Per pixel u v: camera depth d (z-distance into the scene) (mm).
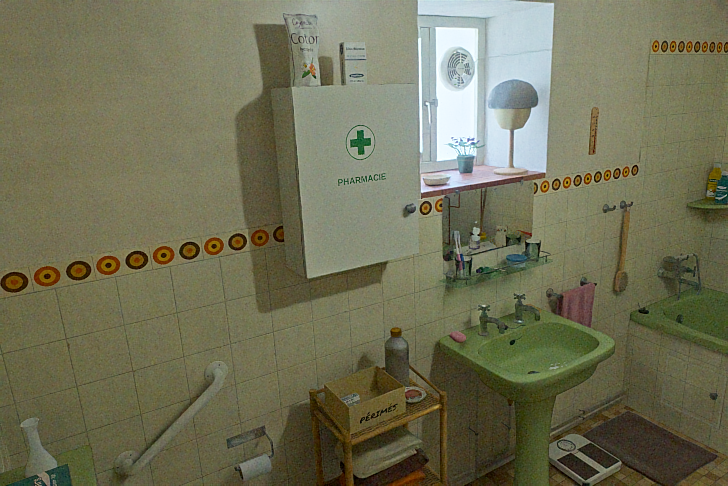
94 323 1494
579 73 2338
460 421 2401
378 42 1786
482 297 2304
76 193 1409
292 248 1697
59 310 1440
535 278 2465
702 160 3019
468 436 2452
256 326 1762
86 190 1420
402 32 1826
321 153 1577
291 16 1529
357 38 1742
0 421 1422
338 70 1731
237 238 1662
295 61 1543
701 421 2711
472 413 2433
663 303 3047
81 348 1490
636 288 2939
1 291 1360
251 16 1550
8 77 1281
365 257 1741
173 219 1555
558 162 2390
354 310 1959
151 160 1490
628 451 2680
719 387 2599
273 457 1908
